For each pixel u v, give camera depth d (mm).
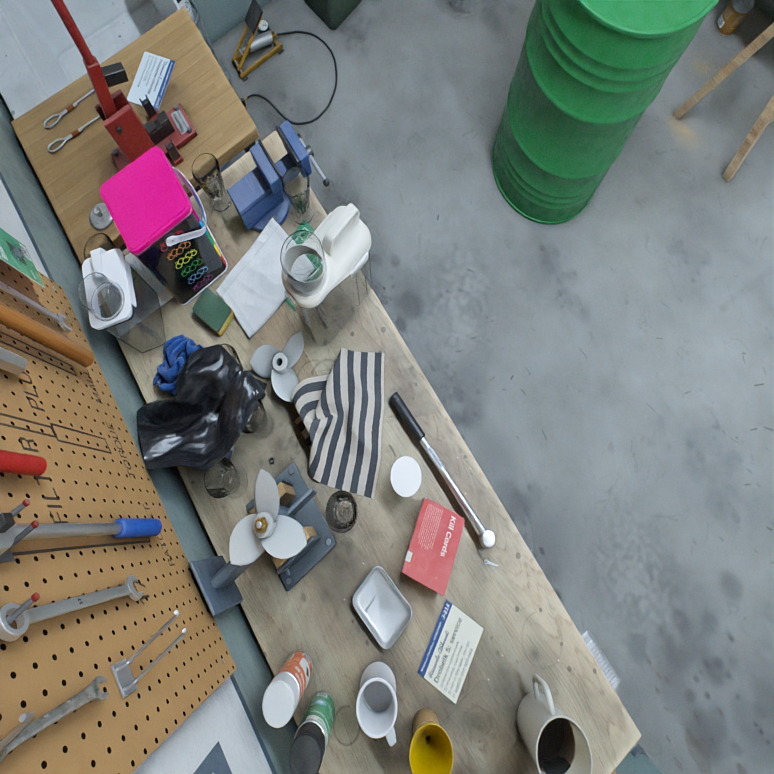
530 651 1010
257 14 2250
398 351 1154
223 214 1235
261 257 1203
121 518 679
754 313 2131
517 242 2209
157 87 1316
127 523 681
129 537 698
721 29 2437
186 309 1179
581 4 1397
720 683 1815
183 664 689
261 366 1124
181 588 800
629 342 2104
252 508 958
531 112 1810
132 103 1308
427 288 2161
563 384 2064
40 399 699
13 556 503
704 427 2022
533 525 1938
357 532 1064
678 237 2213
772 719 1793
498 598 1033
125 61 1338
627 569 1900
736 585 1888
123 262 1002
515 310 2137
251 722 838
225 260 1203
